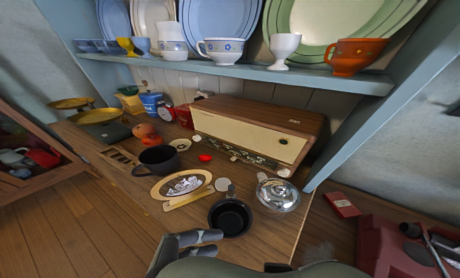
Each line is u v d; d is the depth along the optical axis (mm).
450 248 276
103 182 1292
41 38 935
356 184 528
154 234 944
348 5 248
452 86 274
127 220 1016
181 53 361
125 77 803
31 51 930
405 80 161
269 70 257
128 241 907
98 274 774
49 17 531
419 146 359
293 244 279
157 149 423
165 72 646
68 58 1063
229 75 285
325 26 274
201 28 404
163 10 444
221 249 269
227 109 381
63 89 1118
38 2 500
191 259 78
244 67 288
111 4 549
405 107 327
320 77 209
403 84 163
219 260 76
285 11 290
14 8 822
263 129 327
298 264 333
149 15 483
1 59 865
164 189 380
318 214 436
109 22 606
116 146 499
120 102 843
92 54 548
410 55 190
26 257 828
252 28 328
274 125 315
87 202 1124
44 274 769
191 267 72
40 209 1070
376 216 369
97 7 581
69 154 1042
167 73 643
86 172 1387
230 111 370
